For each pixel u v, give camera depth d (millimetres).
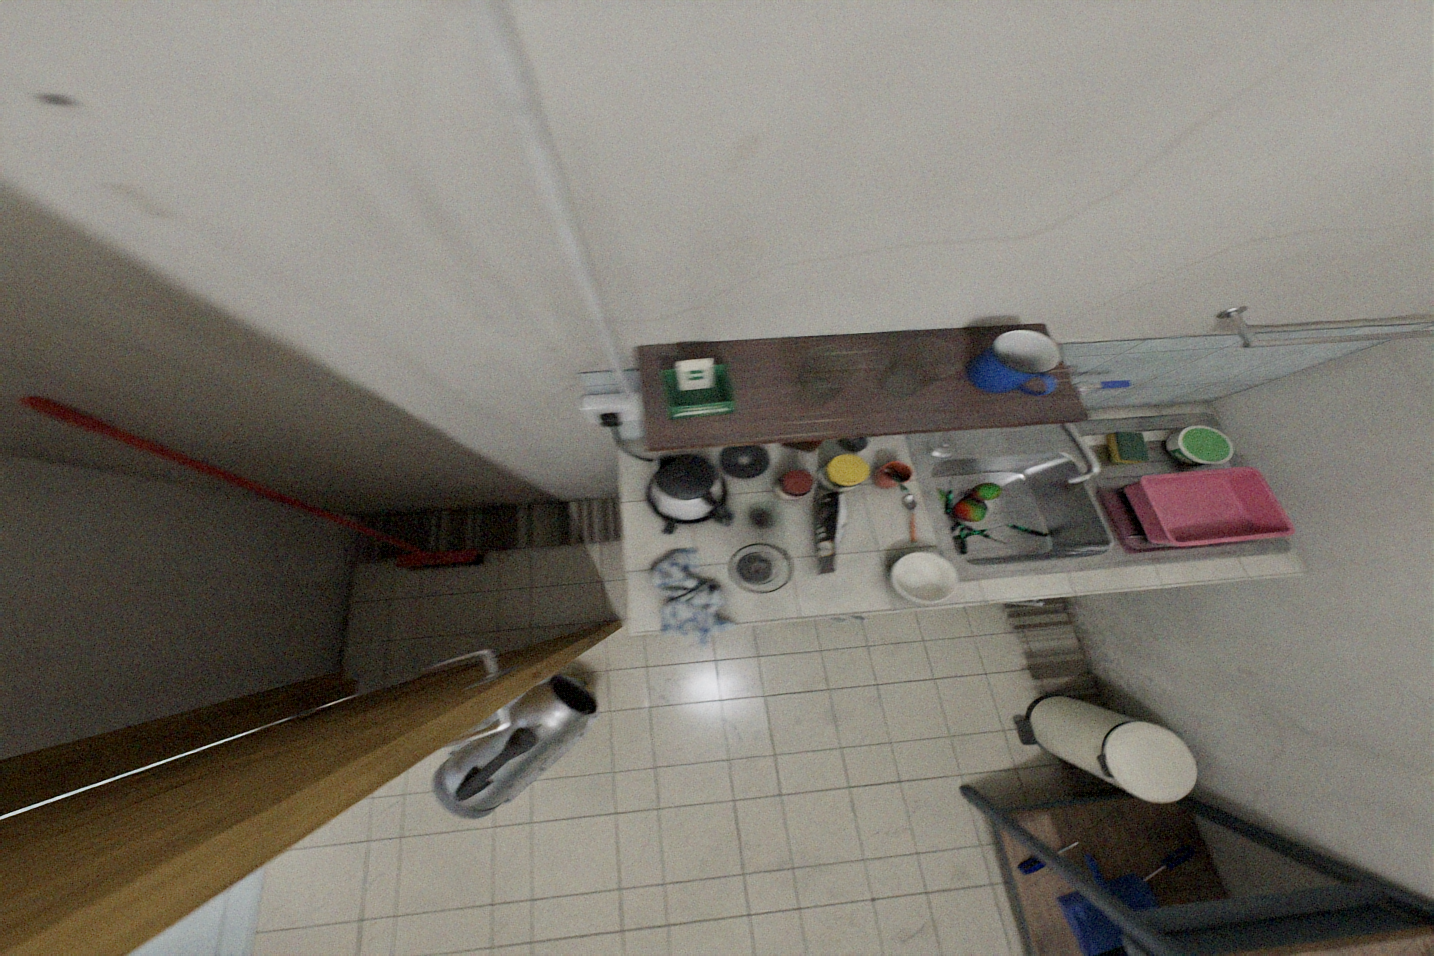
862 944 1542
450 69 334
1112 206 526
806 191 469
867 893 1590
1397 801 1054
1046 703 1764
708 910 1562
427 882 1569
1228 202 535
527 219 475
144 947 1491
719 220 498
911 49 347
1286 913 1045
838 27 328
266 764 612
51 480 1037
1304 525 1154
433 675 1628
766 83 362
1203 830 1493
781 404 712
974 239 562
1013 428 1256
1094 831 1486
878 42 340
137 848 328
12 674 943
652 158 418
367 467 1282
